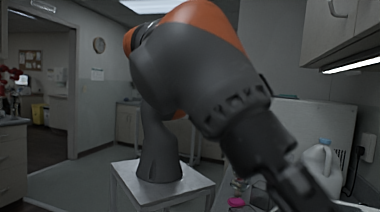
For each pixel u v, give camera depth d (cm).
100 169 306.2
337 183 82.7
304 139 101.8
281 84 156.7
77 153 336.0
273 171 18.9
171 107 27.6
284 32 153.2
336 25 48.2
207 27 24.8
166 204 85.3
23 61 567.2
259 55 159.9
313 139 100.6
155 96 25.6
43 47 542.1
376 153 84.4
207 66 23.1
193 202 240.0
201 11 26.3
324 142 87.2
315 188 15.1
